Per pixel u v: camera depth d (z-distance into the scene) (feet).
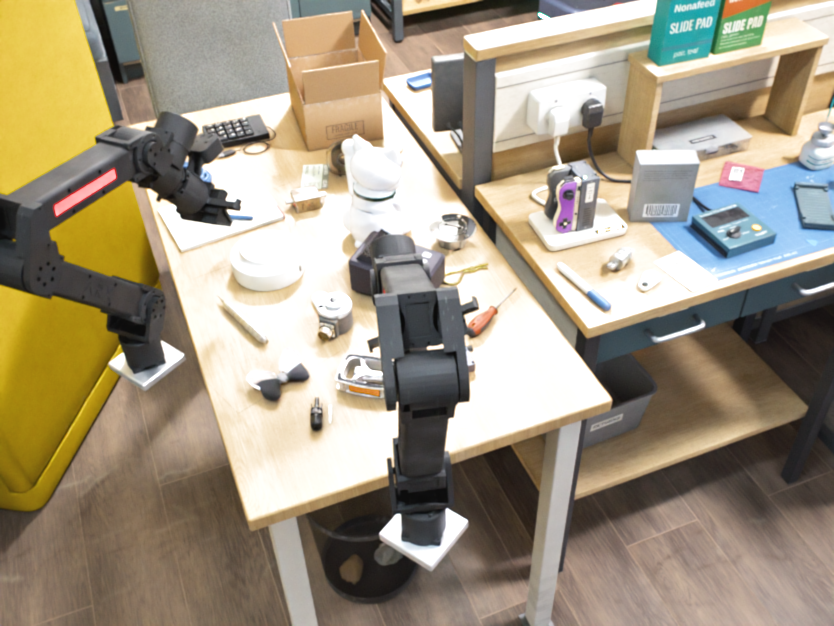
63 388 7.129
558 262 5.117
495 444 4.371
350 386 4.546
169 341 8.418
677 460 6.401
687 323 5.193
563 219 5.149
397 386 2.941
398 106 6.753
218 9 7.859
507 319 4.966
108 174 3.961
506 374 4.656
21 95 6.259
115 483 7.209
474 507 6.968
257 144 6.370
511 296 5.108
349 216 5.389
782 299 5.411
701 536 6.733
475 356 4.758
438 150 6.202
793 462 6.915
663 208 5.306
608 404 4.525
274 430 4.408
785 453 7.296
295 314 5.032
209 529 6.868
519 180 5.736
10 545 6.799
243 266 5.137
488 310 4.923
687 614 6.269
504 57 5.237
